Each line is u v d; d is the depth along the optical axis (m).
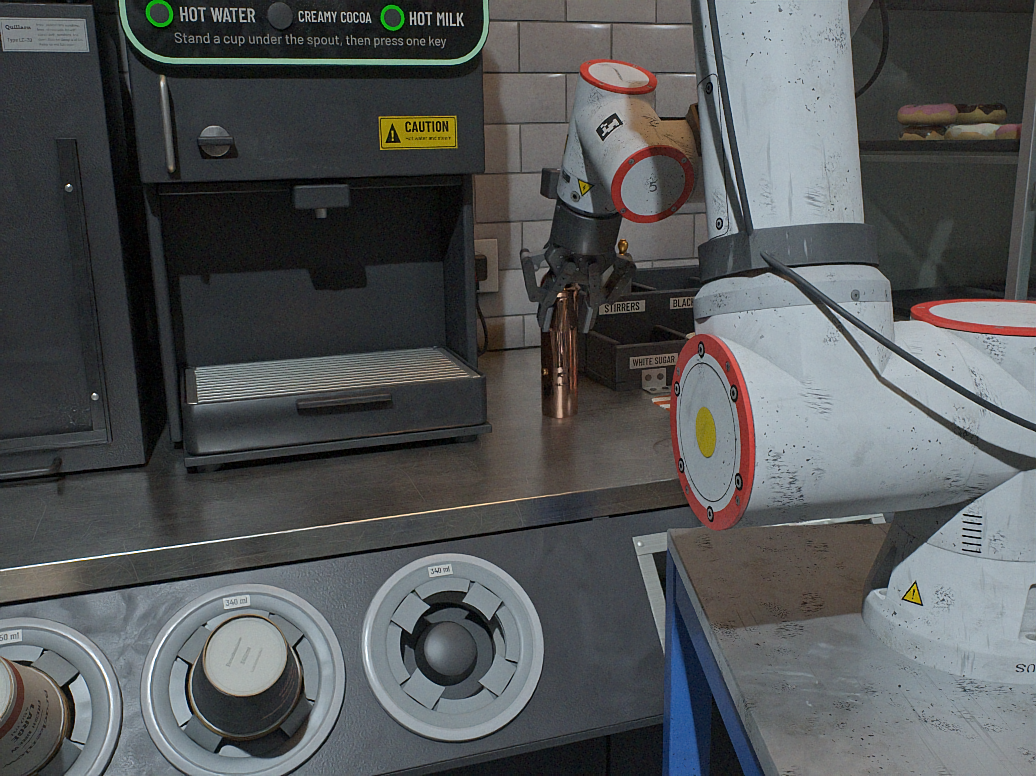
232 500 0.958
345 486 0.991
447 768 0.848
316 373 1.143
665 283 1.560
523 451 1.092
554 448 1.100
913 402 0.552
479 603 0.909
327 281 1.220
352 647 0.869
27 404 1.008
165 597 0.850
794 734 0.549
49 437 1.014
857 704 0.576
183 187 1.050
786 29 0.554
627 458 1.061
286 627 0.856
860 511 0.579
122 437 1.044
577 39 1.546
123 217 1.096
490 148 1.541
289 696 0.786
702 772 0.861
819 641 0.649
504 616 0.909
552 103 1.556
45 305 0.992
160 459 1.089
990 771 0.514
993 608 0.595
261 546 0.876
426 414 1.089
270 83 1.006
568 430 1.168
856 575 0.745
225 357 1.201
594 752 1.016
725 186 0.576
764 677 0.607
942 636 0.608
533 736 0.872
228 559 0.869
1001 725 0.553
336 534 0.896
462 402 1.099
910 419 0.550
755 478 0.536
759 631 0.664
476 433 1.115
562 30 1.535
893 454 0.551
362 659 0.860
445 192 1.218
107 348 1.020
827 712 0.569
